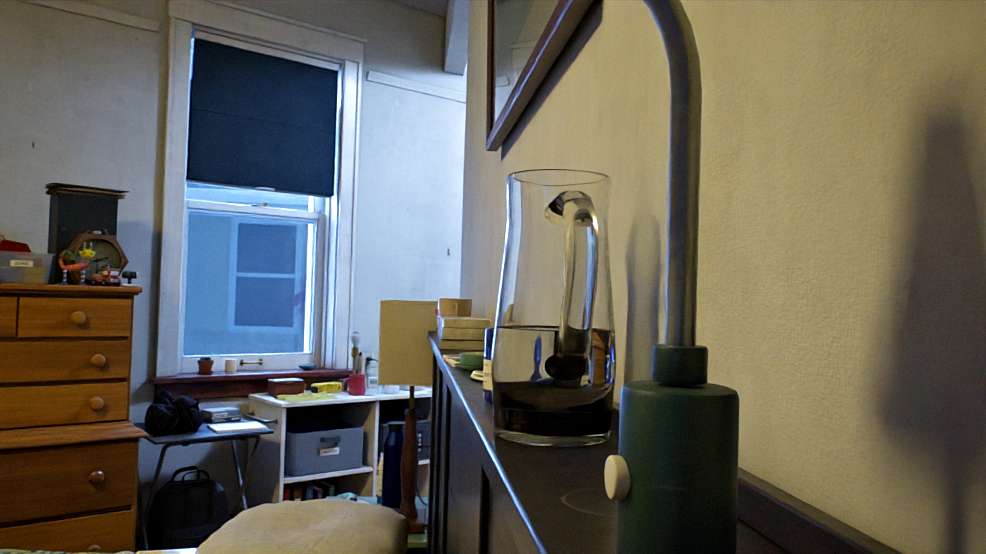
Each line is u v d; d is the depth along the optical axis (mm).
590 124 774
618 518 255
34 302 2798
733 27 433
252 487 3789
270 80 3970
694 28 493
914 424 269
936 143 262
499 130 1333
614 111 683
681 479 238
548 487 424
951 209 254
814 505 332
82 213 3081
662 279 539
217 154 3796
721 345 435
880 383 288
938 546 255
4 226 3216
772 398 373
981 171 241
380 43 4373
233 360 3806
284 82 4017
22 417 2774
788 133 365
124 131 3512
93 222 3105
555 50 890
